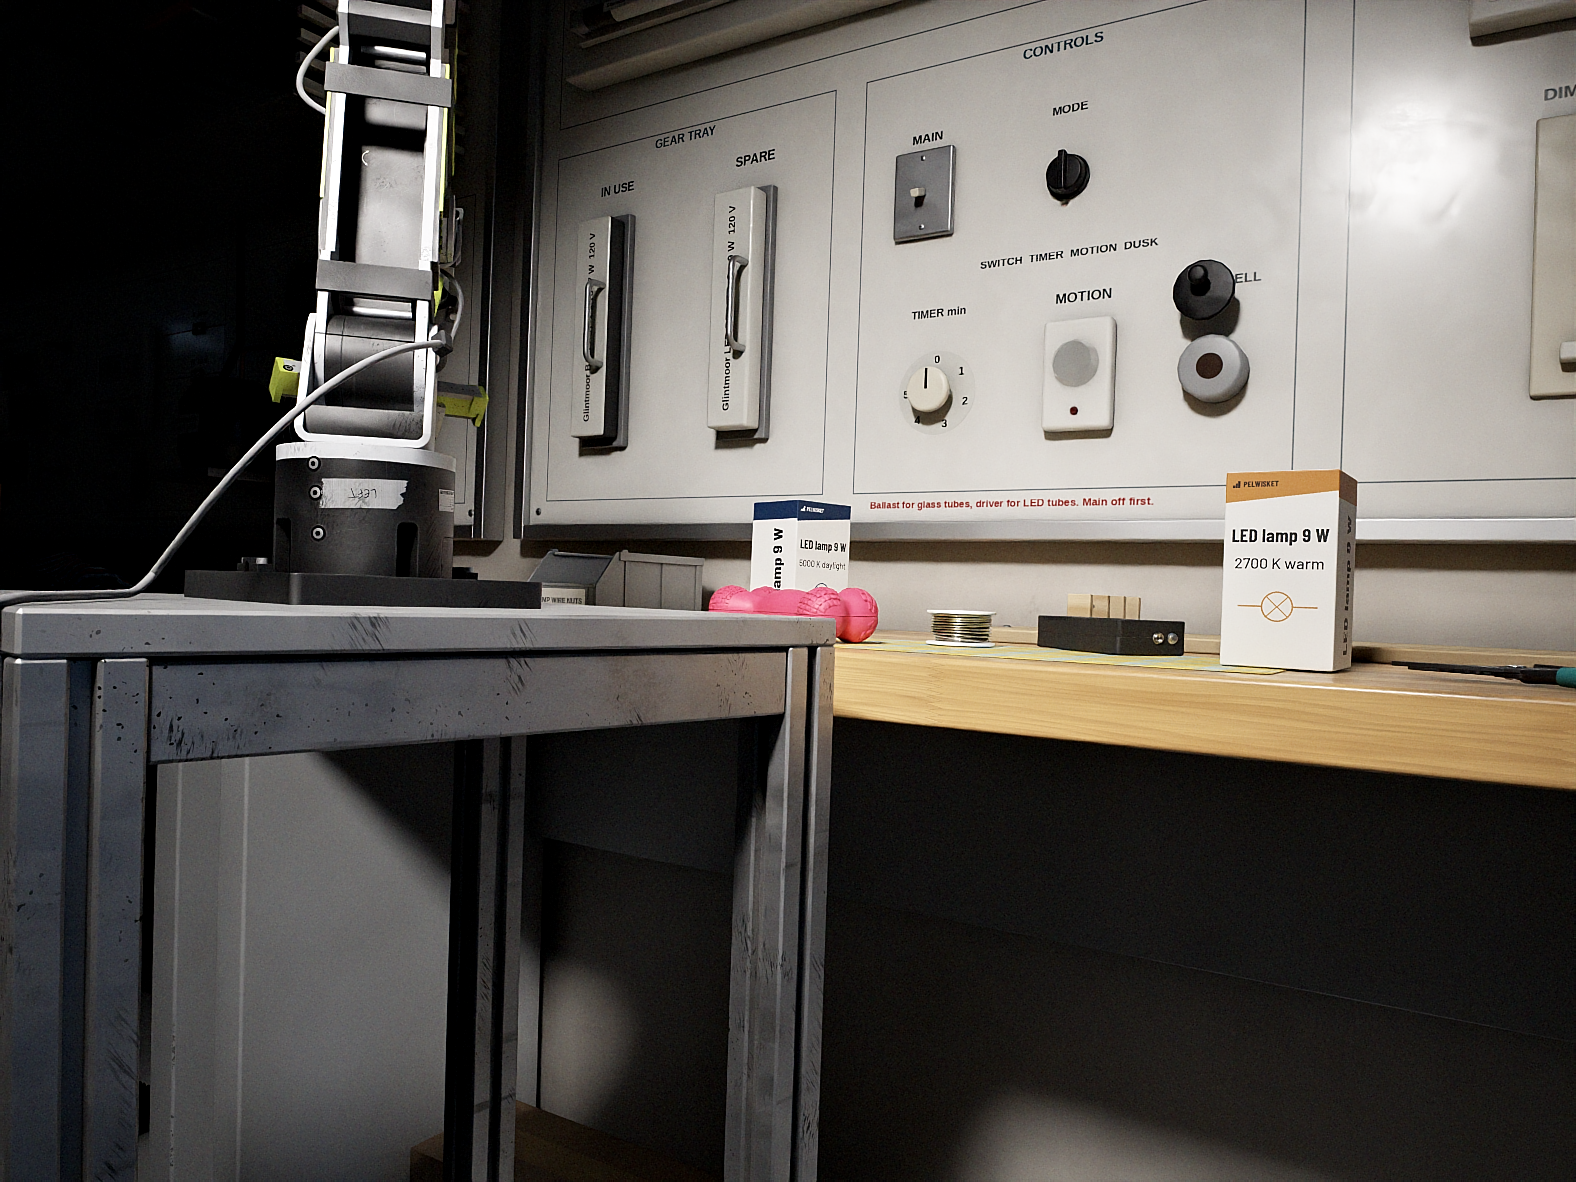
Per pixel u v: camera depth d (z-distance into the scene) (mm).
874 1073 1269
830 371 1278
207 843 1257
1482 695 533
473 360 1603
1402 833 942
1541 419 908
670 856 1370
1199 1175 1074
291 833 1203
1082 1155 1137
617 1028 1479
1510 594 943
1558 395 898
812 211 1294
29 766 354
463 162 1621
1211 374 1021
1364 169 981
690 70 1395
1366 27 981
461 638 468
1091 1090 1133
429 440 596
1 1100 355
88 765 373
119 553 2200
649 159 1429
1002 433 1164
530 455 1536
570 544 1536
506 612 516
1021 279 1154
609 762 1426
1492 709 529
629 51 1391
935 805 1178
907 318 1225
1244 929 1009
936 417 1205
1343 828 966
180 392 2030
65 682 361
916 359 1219
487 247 1574
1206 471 1052
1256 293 1029
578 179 1496
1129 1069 1113
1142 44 1089
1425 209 955
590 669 521
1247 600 683
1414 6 960
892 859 1205
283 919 1197
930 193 1201
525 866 1497
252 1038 1170
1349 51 988
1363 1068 999
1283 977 991
